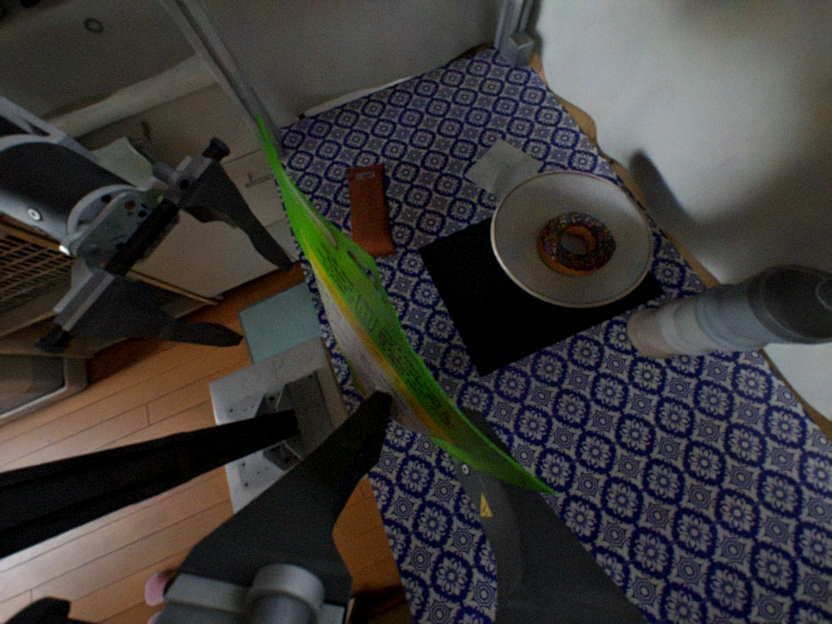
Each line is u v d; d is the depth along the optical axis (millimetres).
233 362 1171
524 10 481
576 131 481
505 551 87
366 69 518
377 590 914
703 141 344
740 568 304
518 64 528
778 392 347
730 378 356
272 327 1193
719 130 326
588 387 366
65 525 214
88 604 969
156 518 1027
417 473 354
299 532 71
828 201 270
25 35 602
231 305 1245
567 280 389
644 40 371
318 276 140
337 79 520
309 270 448
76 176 152
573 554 77
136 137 566
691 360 365
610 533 321
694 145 354
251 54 433
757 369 356
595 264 360
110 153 525
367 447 108
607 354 376
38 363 1093
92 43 648
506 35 510
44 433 1151
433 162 487
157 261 881
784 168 284
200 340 171
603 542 320
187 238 848
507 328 392
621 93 421
